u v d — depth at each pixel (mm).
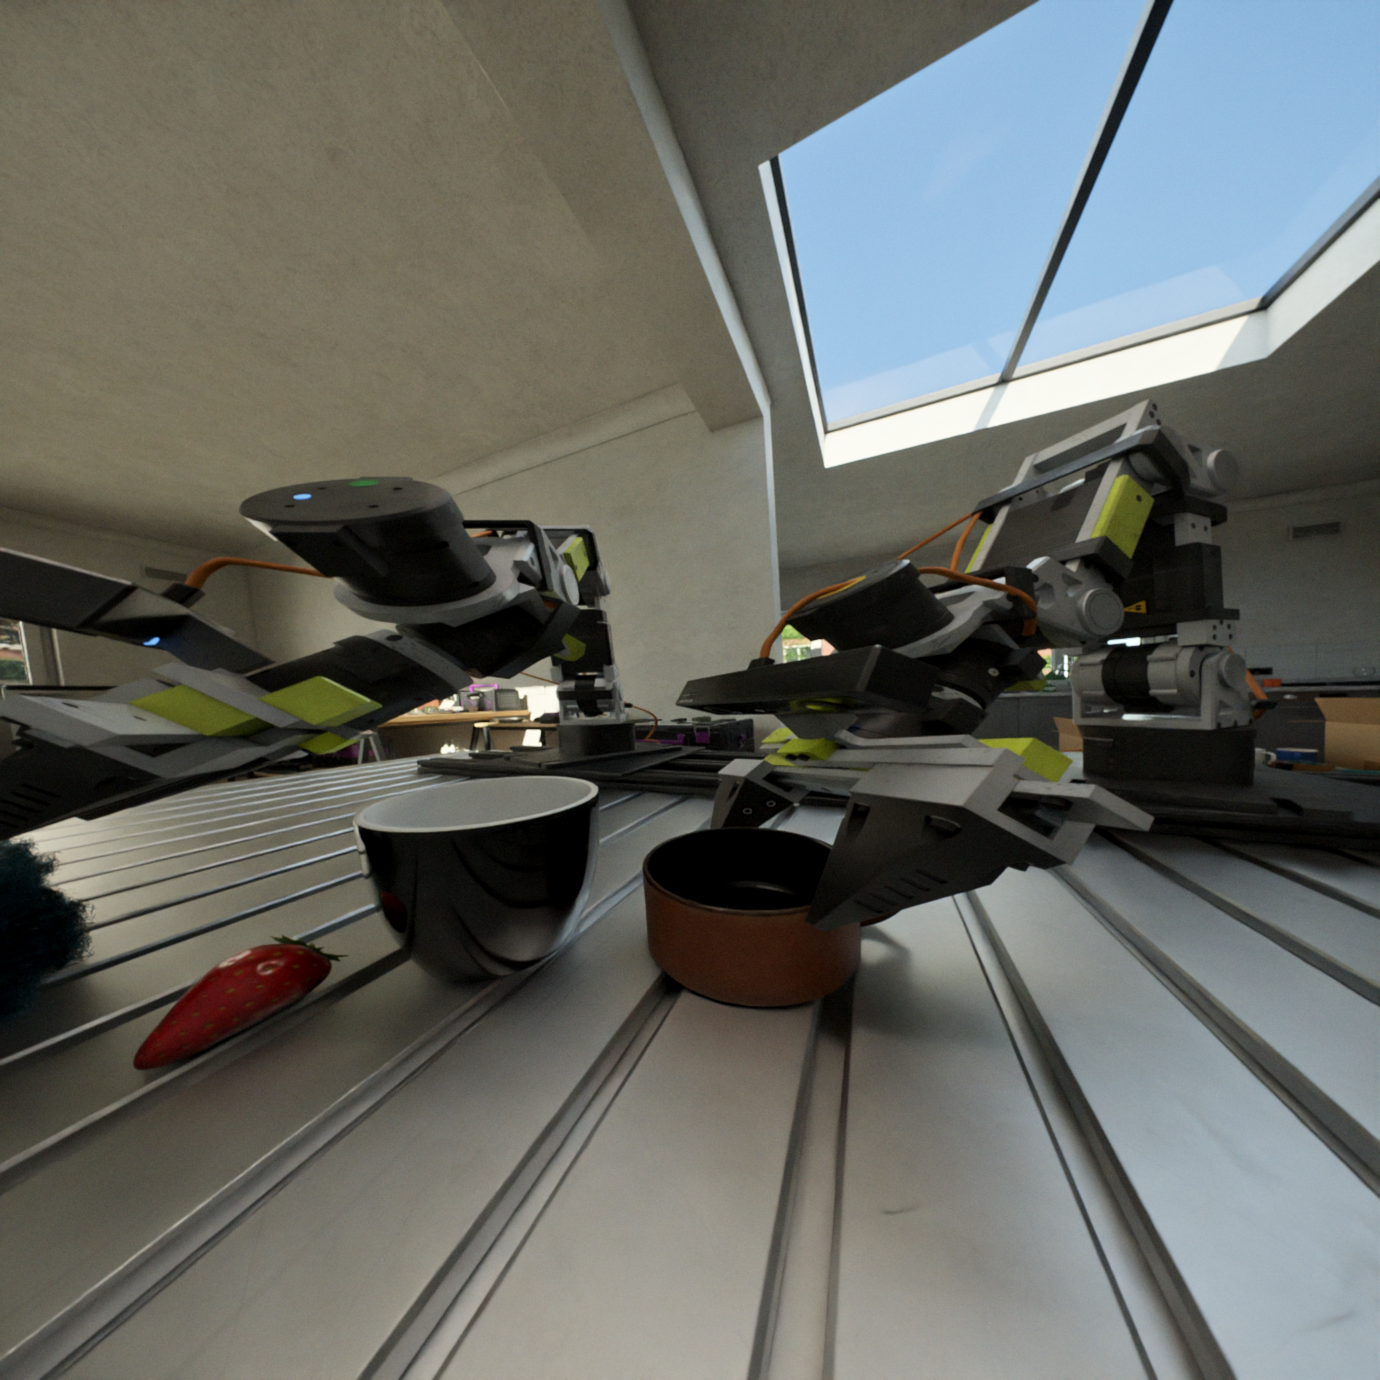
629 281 1057
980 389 1911
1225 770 280
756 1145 85
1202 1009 128
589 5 636
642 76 763
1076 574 203
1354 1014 116
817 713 157
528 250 1124
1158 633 292
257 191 982
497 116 866
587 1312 63
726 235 1099
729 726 1339
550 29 658
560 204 1022
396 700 181
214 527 2785
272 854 263
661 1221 73
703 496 1703
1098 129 1049
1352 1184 76
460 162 938
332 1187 80
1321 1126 93
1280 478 2457
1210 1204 74
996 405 1896
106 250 1100
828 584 3939
